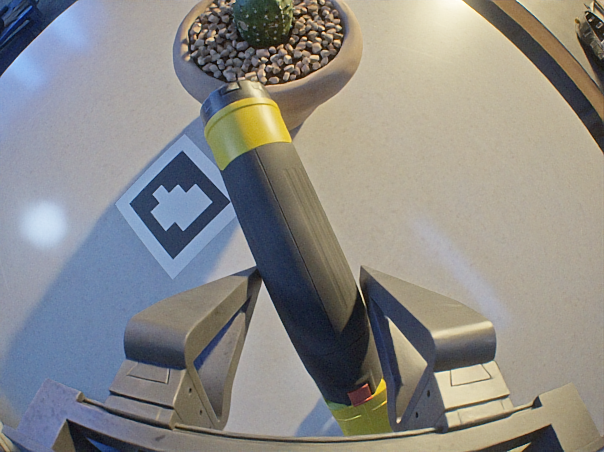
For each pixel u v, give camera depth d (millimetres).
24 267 239
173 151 265
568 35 315
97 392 221
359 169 265
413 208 261
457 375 63
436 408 60
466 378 62
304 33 178
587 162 280
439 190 264
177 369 67
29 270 239
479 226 259
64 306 235
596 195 272
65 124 270
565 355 236
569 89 770
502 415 51
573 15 334
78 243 247
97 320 235
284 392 230
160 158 263
